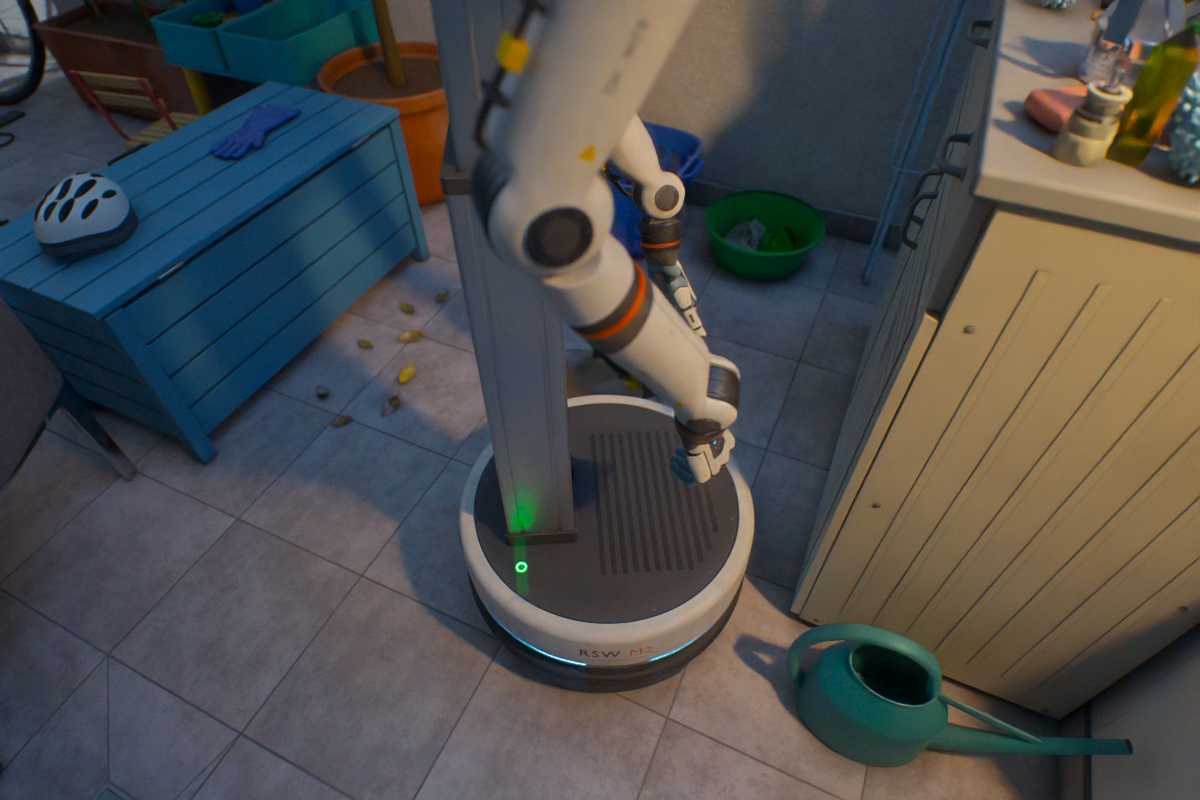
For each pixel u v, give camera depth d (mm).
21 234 1406
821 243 2184
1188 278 615
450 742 1170
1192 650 919
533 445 951
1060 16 900
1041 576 949
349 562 1405
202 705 1211
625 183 2337
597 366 1798
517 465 982
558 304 519
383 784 1126
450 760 1151
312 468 1571
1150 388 701
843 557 1107
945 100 1822
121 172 1578
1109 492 808
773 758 1153
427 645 1285
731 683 1238
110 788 1116
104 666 1258
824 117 1981
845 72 1877
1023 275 677
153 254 1353
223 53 2162
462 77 593
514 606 1060
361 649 1281
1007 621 1044
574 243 457
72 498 1514
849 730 1086
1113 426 747
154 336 1361
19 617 1322
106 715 1199
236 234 1465
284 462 1582
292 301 1673
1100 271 644
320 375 1777
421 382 1760
